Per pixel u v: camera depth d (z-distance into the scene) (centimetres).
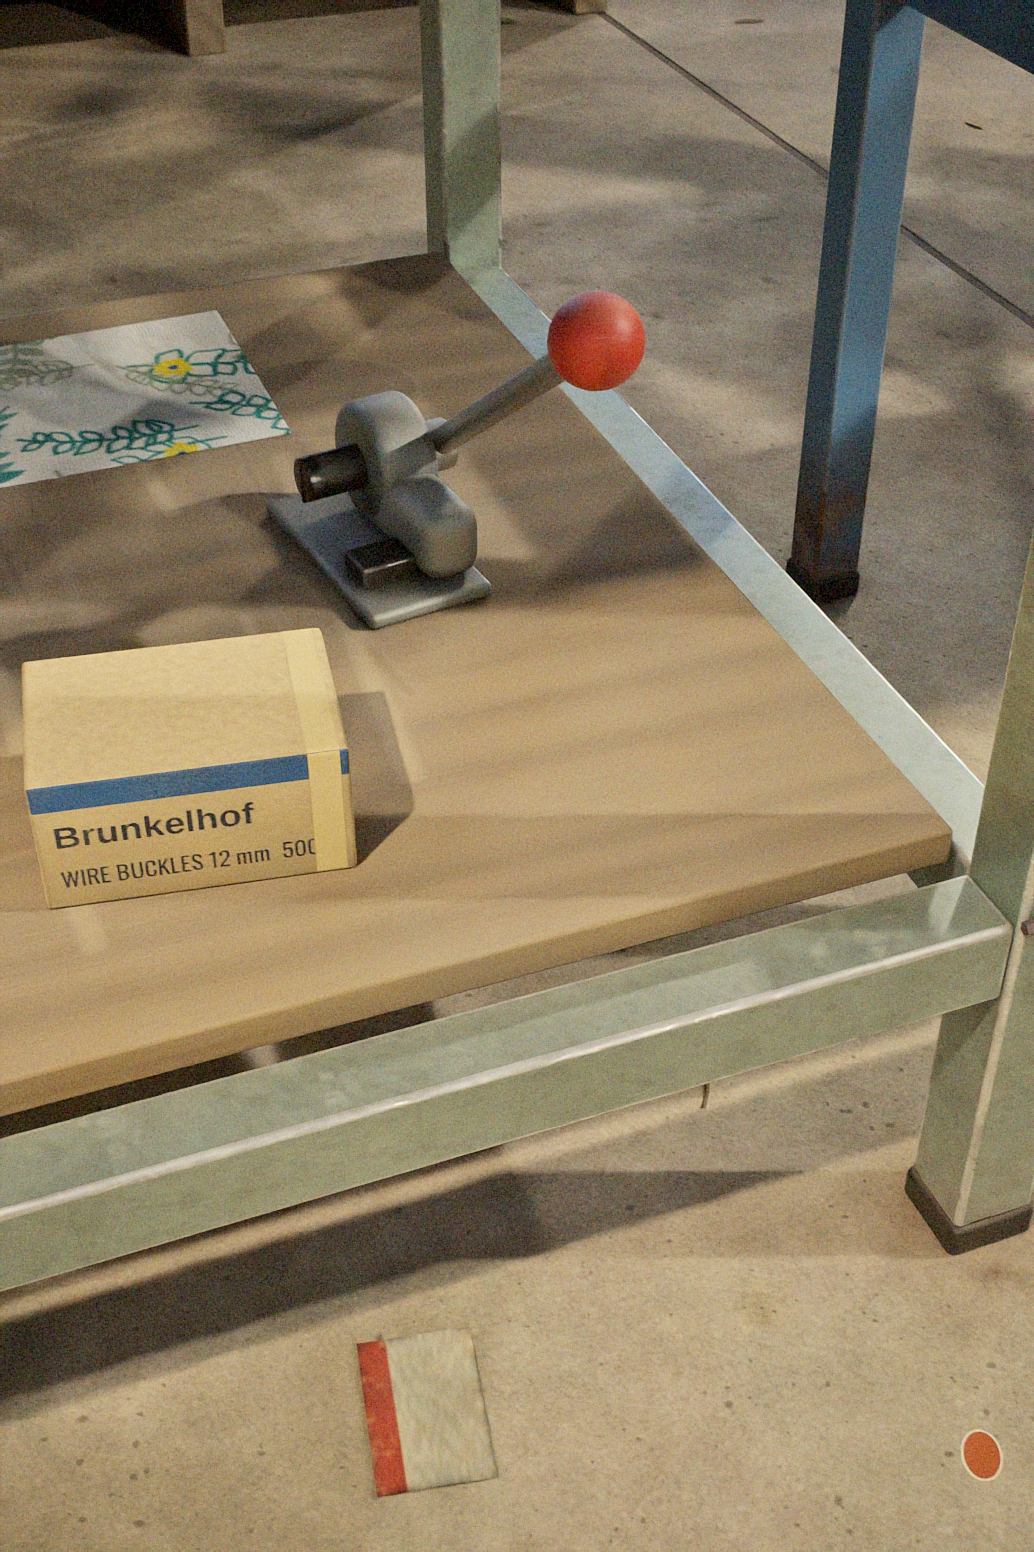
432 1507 78.2
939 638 128.0
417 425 91.8
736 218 185.2
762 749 82.0
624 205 187.9
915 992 75.9
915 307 169.1
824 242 118.4
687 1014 72.0
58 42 228.5
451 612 90.5
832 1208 90.3
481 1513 78.0
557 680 86.1
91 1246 67.1
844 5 239.2
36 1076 67.4
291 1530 77.4
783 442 149.6
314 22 234.3
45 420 105.6
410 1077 69.5
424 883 75.2
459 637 88.8
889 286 118.3
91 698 74.8
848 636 128.2
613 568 93.5
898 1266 87.6
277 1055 98.1
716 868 75.9
